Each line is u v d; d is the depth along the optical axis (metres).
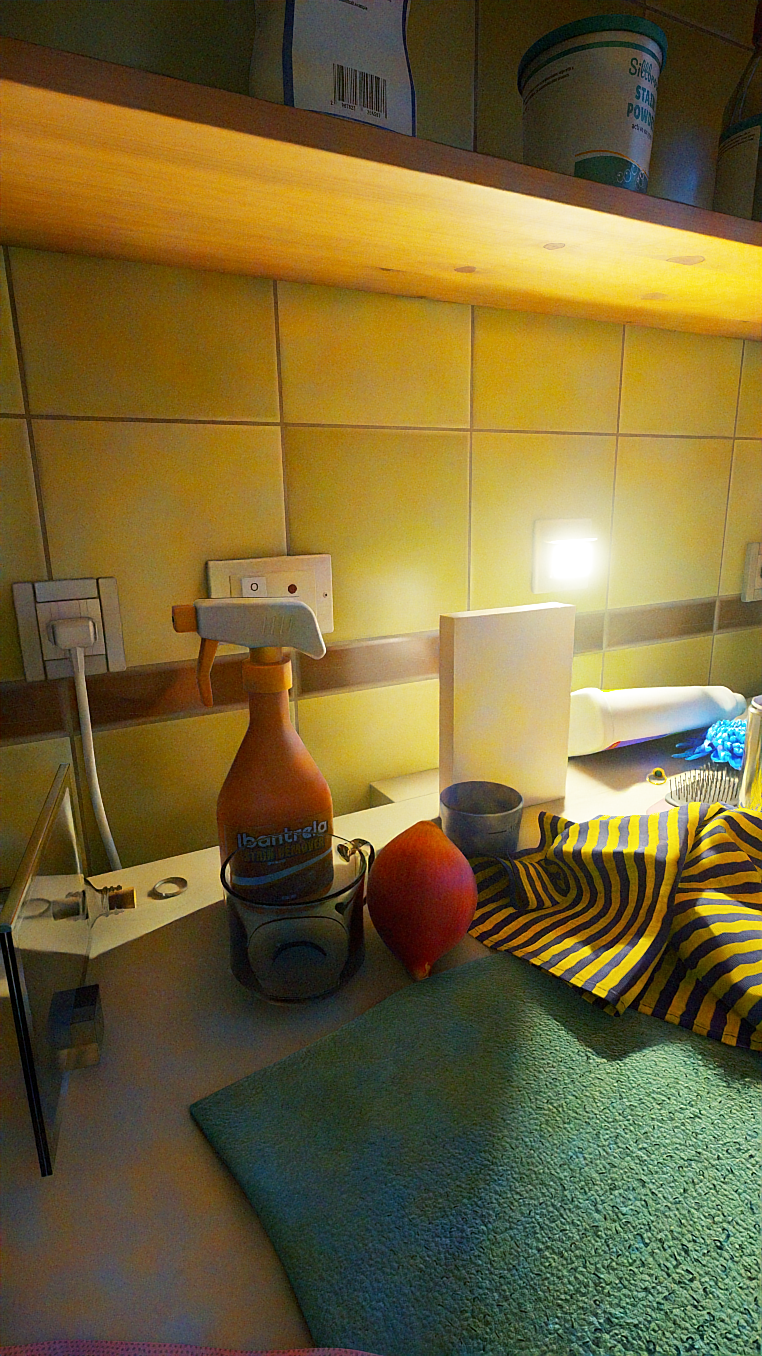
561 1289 0.255
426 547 0.699
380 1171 0.301
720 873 0.443
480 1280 0.259
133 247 0.495
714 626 0.933
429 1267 0.263
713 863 0.448
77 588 0.547
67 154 0.361
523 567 0.761
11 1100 0.346
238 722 0.646
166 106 0.327
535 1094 0.338
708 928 0.406
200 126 0.337
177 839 0.642
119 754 0.602
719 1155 0.305
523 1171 0.300
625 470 0.800
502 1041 0.372
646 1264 0.263
